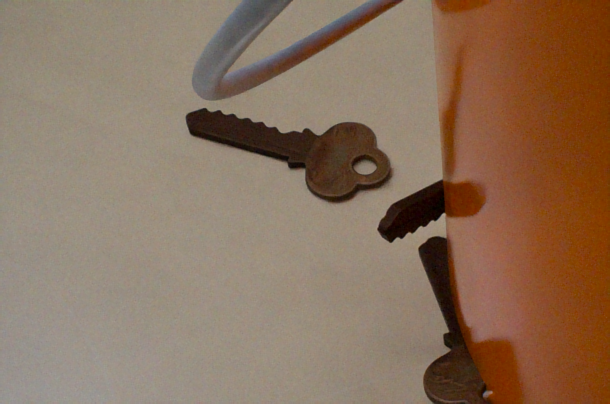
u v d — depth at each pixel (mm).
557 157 182
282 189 351
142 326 326
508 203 207
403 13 390
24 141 361
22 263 337
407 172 354
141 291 332
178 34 385
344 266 336
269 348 322
